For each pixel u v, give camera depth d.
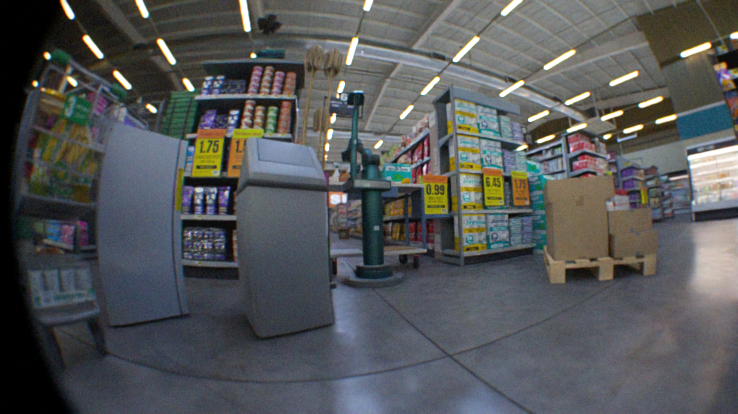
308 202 0.970
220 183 1.977
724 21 1.985
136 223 0.584
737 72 0.427
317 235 0.986
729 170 3.166
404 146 4.622
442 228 2.944
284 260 0.864
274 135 1.910
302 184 0.950
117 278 0.446
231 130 1.755
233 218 1.702
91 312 0.196
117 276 0.448
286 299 0.844
